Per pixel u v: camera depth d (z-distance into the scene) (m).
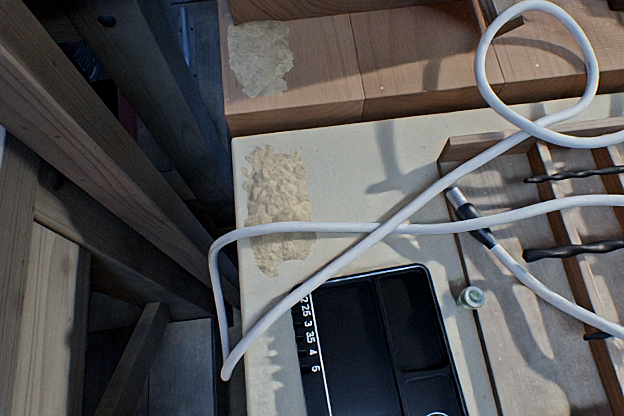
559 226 0.273
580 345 0.257
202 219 1.176
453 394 0.253
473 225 0.268
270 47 0.322
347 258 0.272
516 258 0.276
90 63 1.003
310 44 0.325
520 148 0.294
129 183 0.381
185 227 0.531
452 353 0.255
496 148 0.273
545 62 0.314
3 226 0.282
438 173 0.307
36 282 0.330
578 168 0.297
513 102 0.335
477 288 0.254
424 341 0.265
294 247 0.289
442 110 0.334
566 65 0.313
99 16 0.482
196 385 0.823
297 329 0.262
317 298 0.276
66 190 0.380
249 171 0.312
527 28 0.325
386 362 0.262
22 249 0.298
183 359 0.840
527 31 0.324
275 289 0.281
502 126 0.319
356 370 0.260
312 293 0.277
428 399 0.252
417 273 0.280
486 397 0.256
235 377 1.032
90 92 0.320
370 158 0.313
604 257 0.275
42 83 0.259
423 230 0.279
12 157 0.299
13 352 0.277
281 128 0.331
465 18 0.330
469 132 0.318
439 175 0.307
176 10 1.177
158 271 0.586
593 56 0.306
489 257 0.277
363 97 0.308
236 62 0.320
